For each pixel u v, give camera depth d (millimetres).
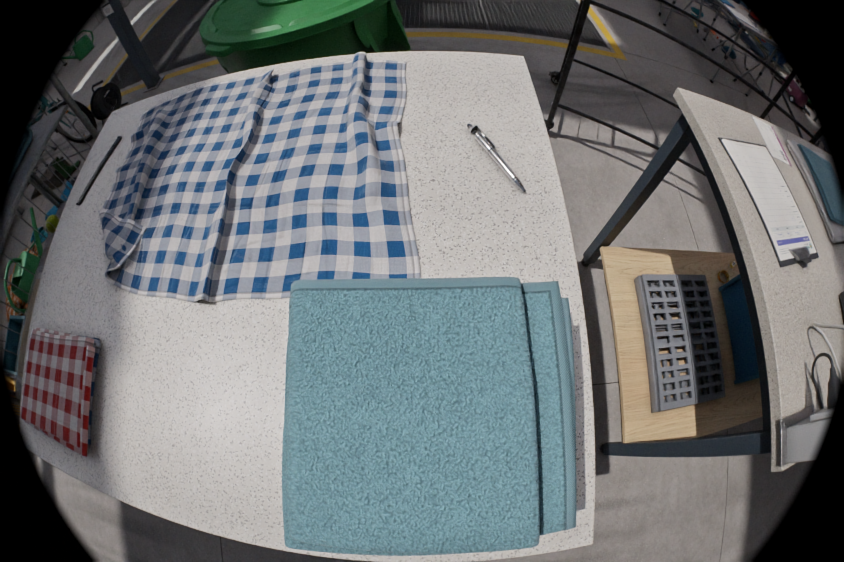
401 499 285
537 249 499
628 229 1543
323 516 278
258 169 554
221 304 472
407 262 490
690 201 1615
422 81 626
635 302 1206
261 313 468
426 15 2199
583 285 1445
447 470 296
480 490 289
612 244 1514
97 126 1967
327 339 335
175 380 432
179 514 362
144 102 662
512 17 2213
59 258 508
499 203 525
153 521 1062
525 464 294
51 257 509
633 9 2478
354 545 269
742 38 1817
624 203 1081
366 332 340
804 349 428
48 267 501
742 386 1069
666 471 1153
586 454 400
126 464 380
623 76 1984
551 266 489
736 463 1124
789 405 395
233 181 541
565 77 1378
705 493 1094
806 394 397
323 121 589
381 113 592
